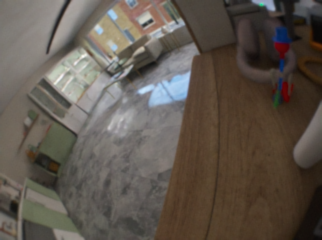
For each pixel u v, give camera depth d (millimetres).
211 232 124
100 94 4099
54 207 1171
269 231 78
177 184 207
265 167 140
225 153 195
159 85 2120
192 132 262
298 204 73
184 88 1672
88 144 2324
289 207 81
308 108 128
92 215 1102
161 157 1179
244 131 197
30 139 2119
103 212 1067
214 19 344
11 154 1510
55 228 689
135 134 1628
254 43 213
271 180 123
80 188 1566
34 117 2221
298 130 129
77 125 3224
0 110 1243
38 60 1997
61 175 2330
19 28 594
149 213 857
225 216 131
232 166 174
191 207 167
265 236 76
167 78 2129
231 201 141
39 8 661
